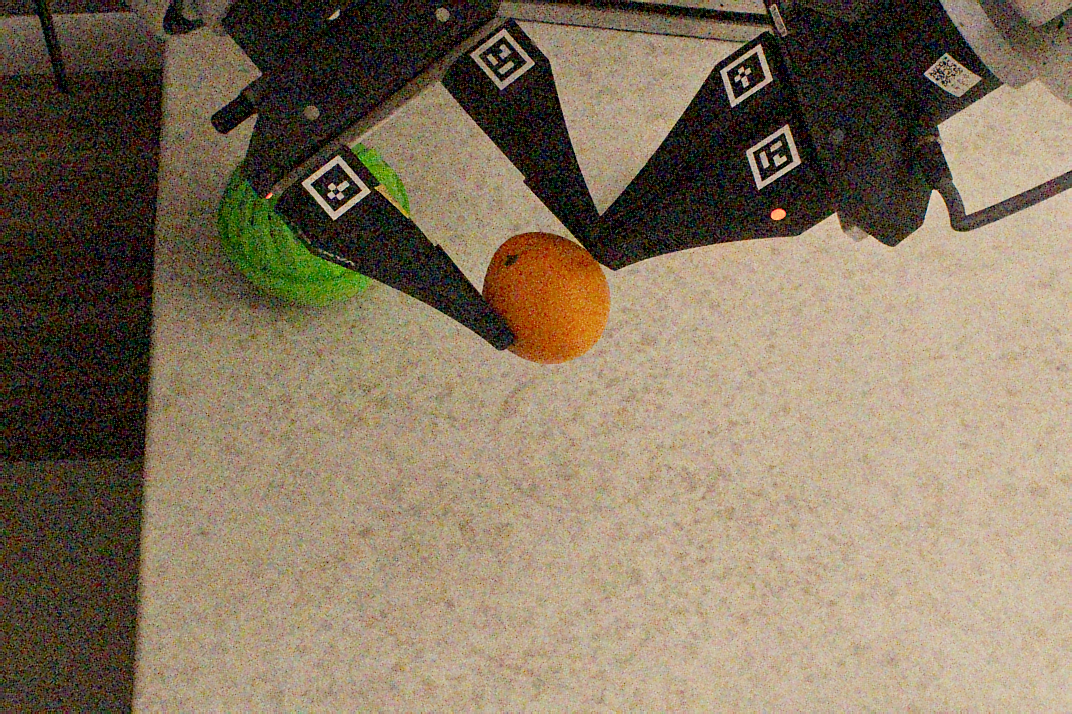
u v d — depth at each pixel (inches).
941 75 25.17
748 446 38.81
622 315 40.62
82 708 47.64
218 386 39.38
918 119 25.41
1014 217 42.36
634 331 40.39
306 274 38.52
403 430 38.87
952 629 36.56
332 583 36.85
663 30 45.14
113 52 83.79
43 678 48.08
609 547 37.42
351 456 38.49
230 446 38.56
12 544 50.40
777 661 36.10
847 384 39.73
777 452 38.75
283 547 37.28
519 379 39.63
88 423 74.19
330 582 36.86
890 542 37.61
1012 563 37.40
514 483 38.21
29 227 79.61
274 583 36.83
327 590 36.76
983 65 25.08
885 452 38.80
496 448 38.67
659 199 27.71
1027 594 37.02
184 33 29.77
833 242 41.86
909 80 25.27
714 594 36.88
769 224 26.53
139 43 83.46
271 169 27.59
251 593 36.69
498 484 38.19
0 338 76.39
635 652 36.15
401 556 37.22
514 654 36.08
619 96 44.17
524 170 29.41
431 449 38.62
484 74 28.91
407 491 38.05
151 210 80.26
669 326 40.48
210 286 40.83
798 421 39.18
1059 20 23.65
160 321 40.29
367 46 28.26
